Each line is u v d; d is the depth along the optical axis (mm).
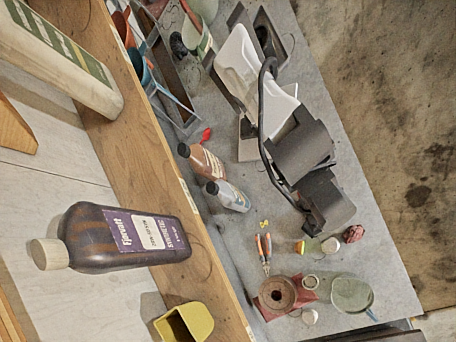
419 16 1071
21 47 278
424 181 1198
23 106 380
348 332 873
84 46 424
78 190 410
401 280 620
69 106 467
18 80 390
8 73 379
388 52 1150
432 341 1347
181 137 853
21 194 326
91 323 342
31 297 291
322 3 1231
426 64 1096
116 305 389
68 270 342
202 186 859
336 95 1295
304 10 1275
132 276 441
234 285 805
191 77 778
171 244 361
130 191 454
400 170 1235
